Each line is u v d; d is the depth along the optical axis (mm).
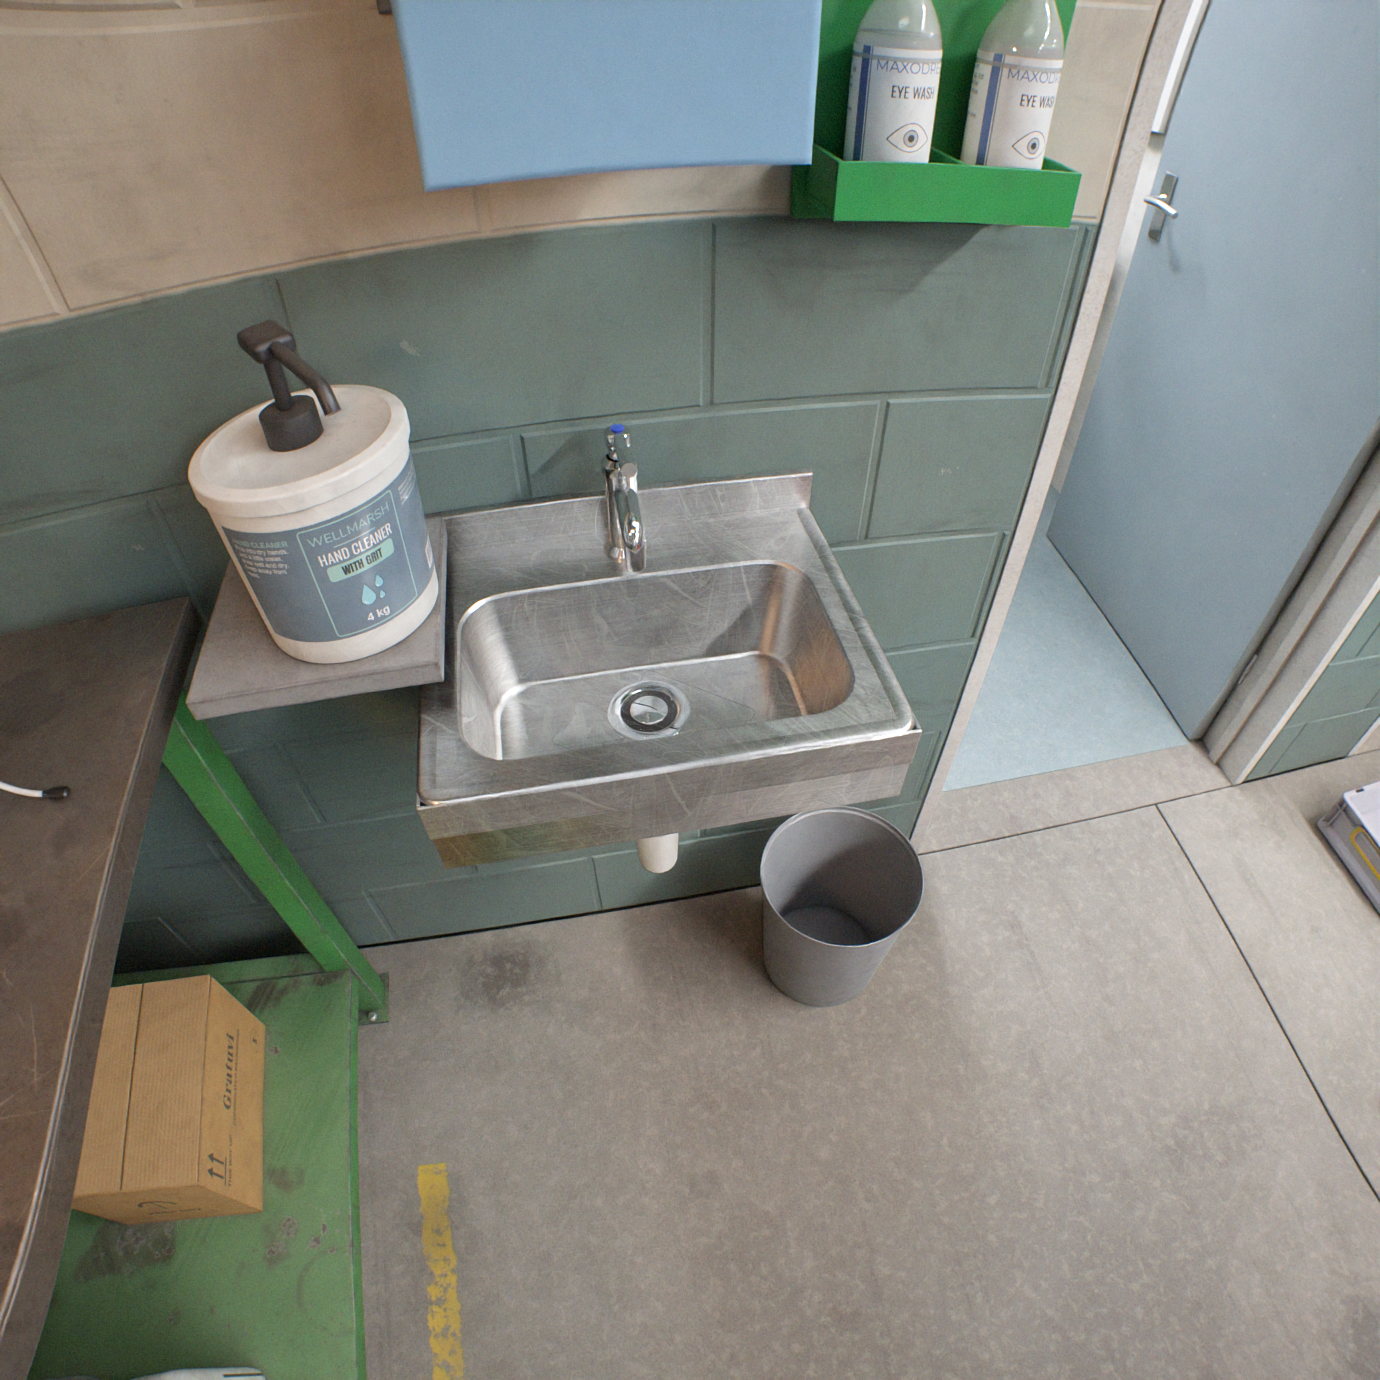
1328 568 1363
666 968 1489
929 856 1640
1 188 529
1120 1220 1157
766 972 1481
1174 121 1462
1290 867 1589
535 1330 1080
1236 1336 1024
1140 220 1849
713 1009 1435
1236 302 1425
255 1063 1143
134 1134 907
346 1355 906
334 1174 1070
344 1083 1163
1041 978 1456
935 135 635
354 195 602
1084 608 2147
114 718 691
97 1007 533
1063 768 1784
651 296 728
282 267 634
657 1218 1198
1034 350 836
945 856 1639
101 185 543
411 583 696
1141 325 1738
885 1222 1185
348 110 551
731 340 777
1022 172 597
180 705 832
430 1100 1320
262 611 674
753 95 449
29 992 510
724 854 1495
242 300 644
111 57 488
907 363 828
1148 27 593
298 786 1142
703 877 1543
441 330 712
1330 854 1605
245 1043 1127
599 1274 1139
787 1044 1390
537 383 773
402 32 386
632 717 884
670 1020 1422
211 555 832
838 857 1450
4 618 817
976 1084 1330
